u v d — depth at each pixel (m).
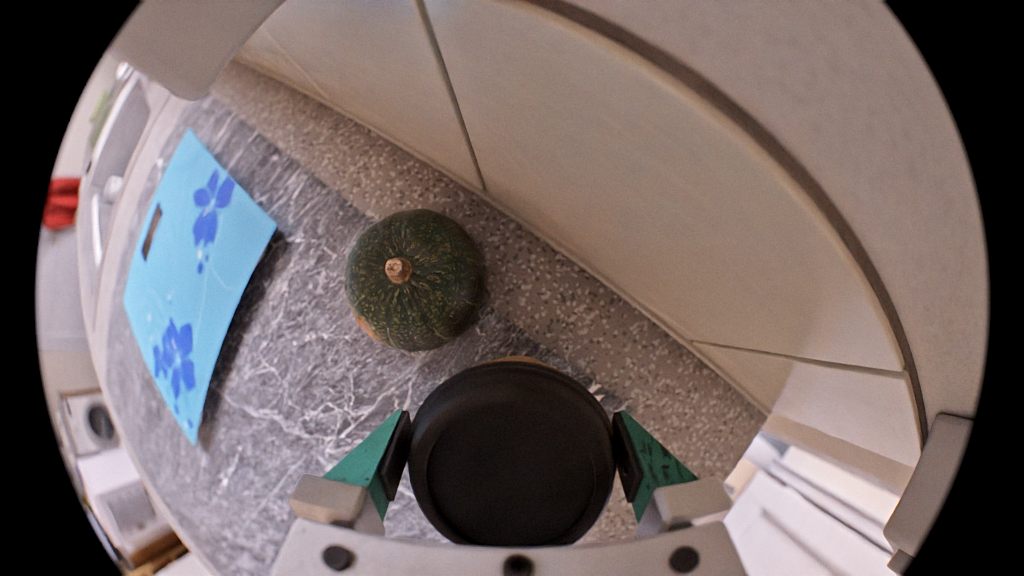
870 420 0.068
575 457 0.086
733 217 0.062
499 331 0.194
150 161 0.221
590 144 0.078
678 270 0.110
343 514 0.061
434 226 0.153
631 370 0.192
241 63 0.216
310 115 0.207
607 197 0.099
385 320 0.147
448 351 0.195
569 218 0.142
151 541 0.572
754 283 0.078
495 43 0.059
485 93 0.084
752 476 1.034
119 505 0.324
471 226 0.198
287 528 0.195
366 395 0.196
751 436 0.186
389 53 0.087
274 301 0.201
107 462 0.405
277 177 0.204
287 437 0.197
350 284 0.150
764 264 0.067
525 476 0.087
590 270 0.190
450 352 0.195
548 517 0.085
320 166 0.204
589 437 0.084
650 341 0.192
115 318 0.215
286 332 0.199
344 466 0.078
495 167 0.141
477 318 0.195
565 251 0.191
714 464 0.187
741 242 0.068
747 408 0.187
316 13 0.075
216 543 0.198
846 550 0.359
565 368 0.192
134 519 0.398
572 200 0.121
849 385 0.070
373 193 0.202
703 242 0.082
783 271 0.063
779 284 0.068
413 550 0.050
